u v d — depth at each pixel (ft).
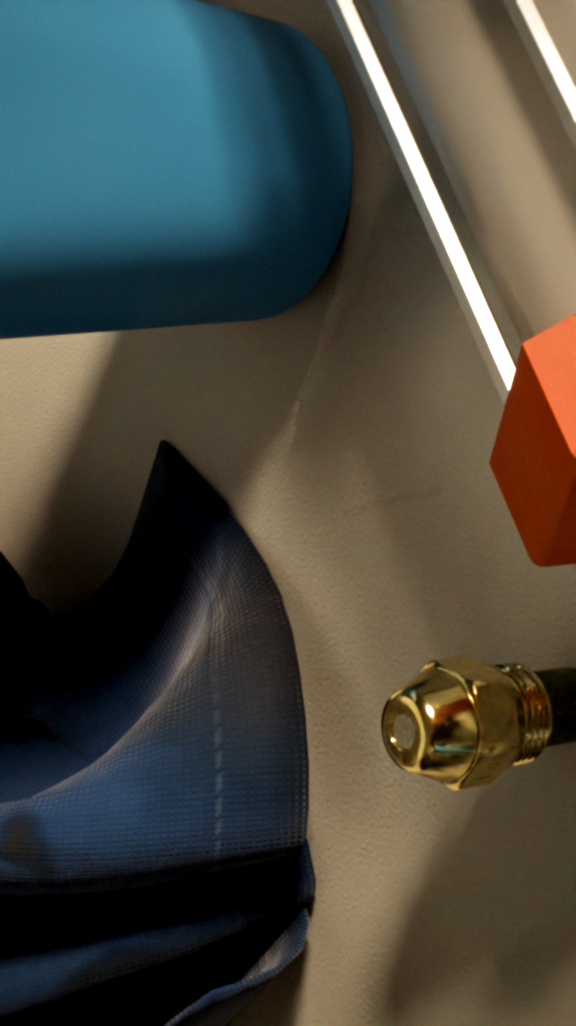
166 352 1.115
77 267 0.842
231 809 0.946
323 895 1.014
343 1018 1.005
